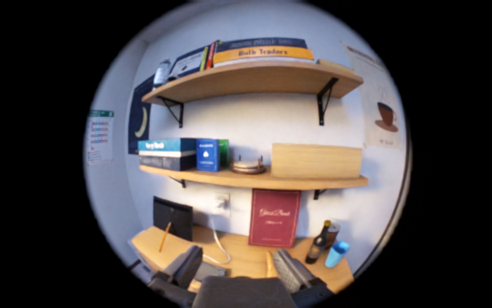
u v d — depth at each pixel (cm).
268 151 46.2
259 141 46.6
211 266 29.9
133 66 56.2
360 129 36.5
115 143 60.2
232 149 49.1
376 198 35.6
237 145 48.5
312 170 27.9
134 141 65.1
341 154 25.5
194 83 32.7
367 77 30.4
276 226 42.9
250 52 24.9
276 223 43.1
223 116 48.5
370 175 36.5
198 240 44.1
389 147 31.4
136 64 58.6
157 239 36.6
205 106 49.8
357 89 34.0
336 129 39.5
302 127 42.6
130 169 70.6
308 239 43.2
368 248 35.7
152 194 64.8
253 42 24.3
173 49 51.5
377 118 32.5
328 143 40.9
